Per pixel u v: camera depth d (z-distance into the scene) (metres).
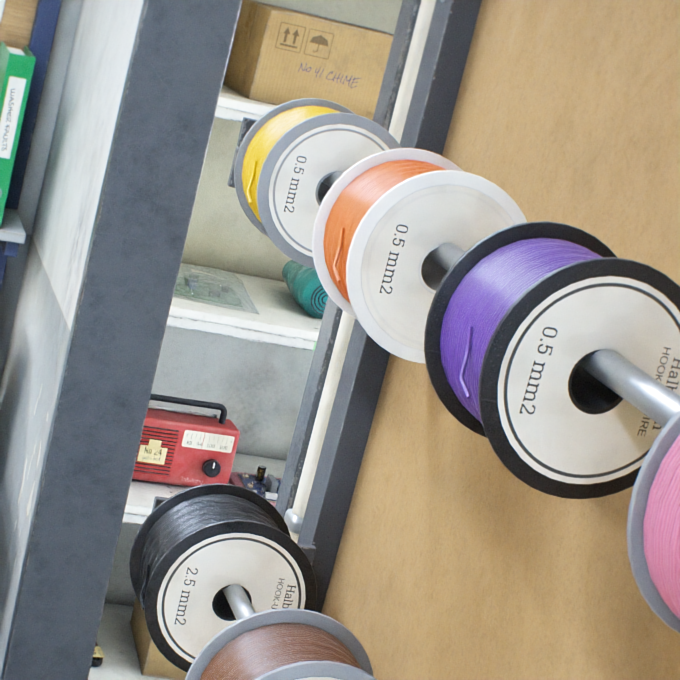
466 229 0.680
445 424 0.907
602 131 0.772
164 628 0.907
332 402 1.123
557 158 0.817
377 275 0.677
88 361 2.322
